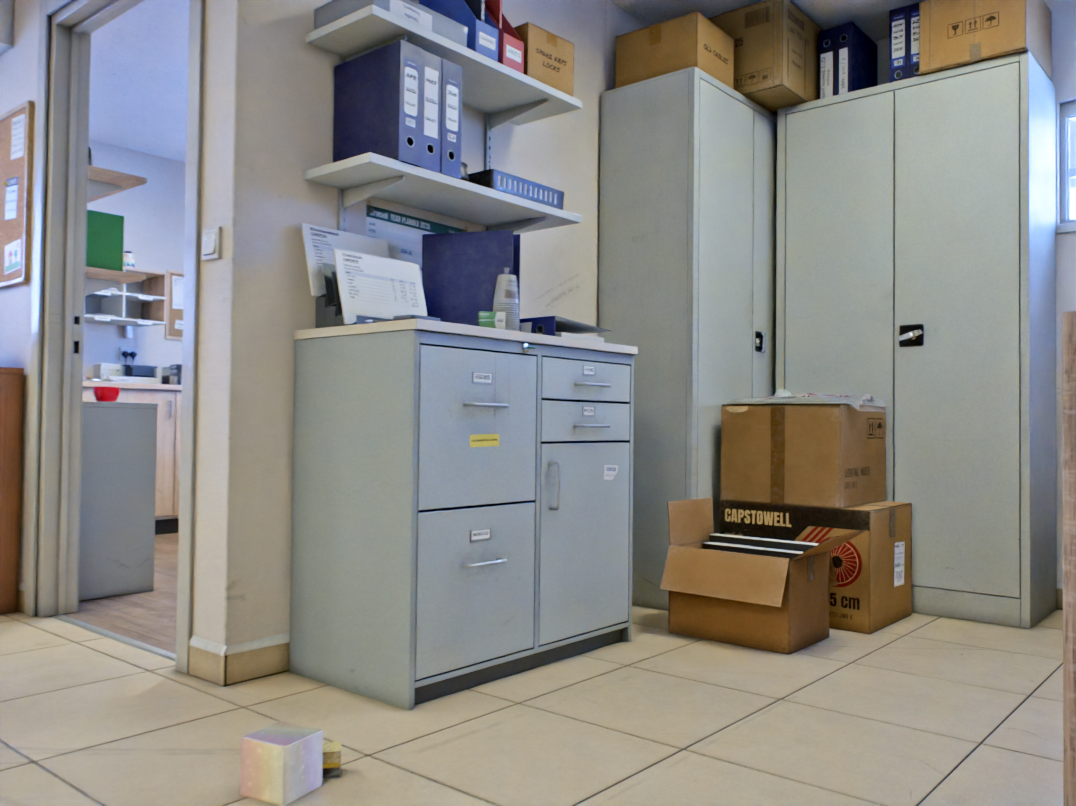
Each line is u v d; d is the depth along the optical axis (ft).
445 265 8.745
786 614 8.737
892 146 11.078
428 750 6.068
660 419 10.848
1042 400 10.524
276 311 7.917
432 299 8.774
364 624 7.266
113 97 15.534
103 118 16.625
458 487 7.322
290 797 5.220
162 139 17.832
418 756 5.957
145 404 11.561
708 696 7.353
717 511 11.010
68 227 10.195
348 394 7.475
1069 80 11.174
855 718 6.836
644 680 7.793
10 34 10.856
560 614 8.320
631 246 11.186
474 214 9.338
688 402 10.603
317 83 8.265
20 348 10.515
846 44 11.798
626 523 9.145
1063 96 11.212
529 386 8.006
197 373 7.911
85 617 10.015
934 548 10.638
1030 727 6.674
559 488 8.134
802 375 11.756
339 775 5.575
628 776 5.663
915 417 10.817
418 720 6.678
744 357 11.574
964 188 10.524
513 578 7.826
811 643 9.099
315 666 7.672
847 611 9.757
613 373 8.989
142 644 8.800
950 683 7.803
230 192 7.636
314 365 7.790
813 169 11.730
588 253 11.406
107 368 17.512
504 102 9.559
